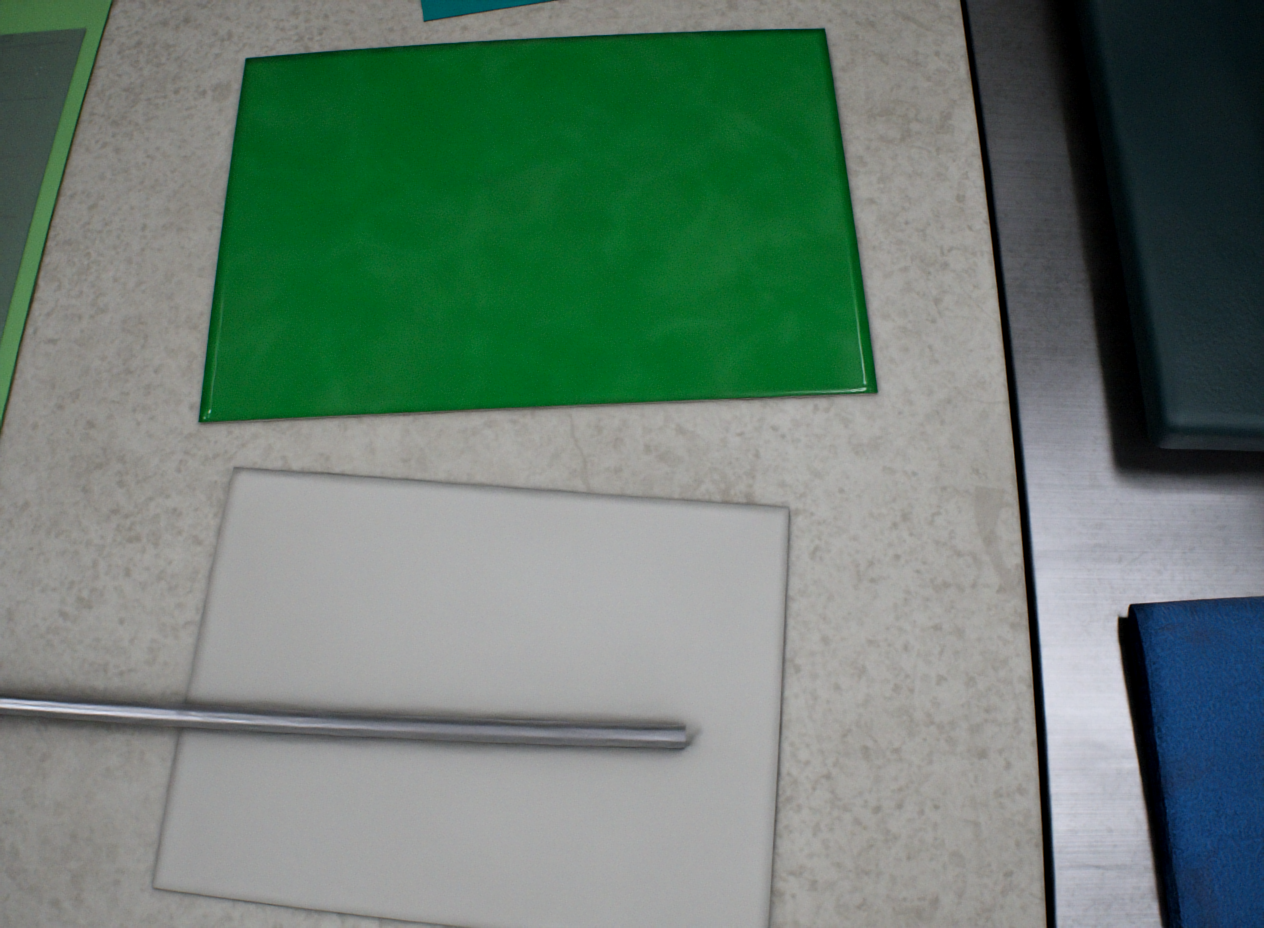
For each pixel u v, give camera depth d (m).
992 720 0.338
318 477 0.370
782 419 0.375
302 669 0.348
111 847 0.330
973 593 0.353
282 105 0.425
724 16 0.437
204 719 0.336
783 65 0.426
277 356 0.386
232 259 0.400
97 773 0.338
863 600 0.353
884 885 0.322
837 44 0.431
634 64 0.427
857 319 0.386
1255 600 0.442
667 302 0.390
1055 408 0.485
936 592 0.353
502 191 0.408
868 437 0.372
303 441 0.376
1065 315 0.501
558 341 0.385
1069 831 0.422
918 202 0.404
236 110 0.426
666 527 0.361
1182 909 0.399
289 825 0.331
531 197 0.406
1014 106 0.543
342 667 0.348
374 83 0.427
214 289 0.396
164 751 0.340
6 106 0.430
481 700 0.343
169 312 0.395
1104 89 0.507
